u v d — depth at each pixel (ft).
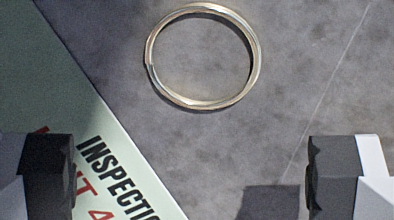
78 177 0.870
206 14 0.779
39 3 0.790
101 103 0.828
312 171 0.658
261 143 0.836
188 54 0.799
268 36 0.784
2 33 0.804
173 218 0.883
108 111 0.832
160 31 0.791
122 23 0.791
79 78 0.818
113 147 0.850
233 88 0.811
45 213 0.636
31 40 0.804
